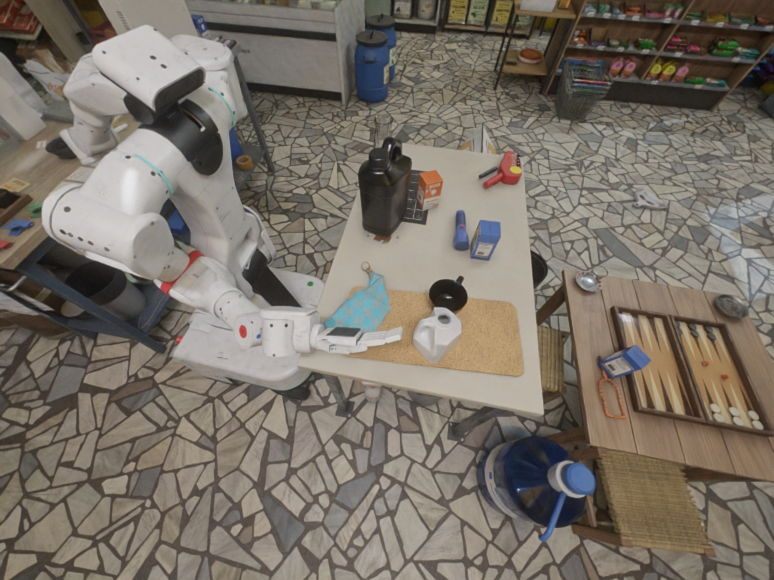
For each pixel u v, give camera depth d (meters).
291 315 0.609
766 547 1.205
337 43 2.539
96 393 1.494
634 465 1.092
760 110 2.979
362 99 2.978
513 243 1.029
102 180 0.494
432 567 1.163
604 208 2.223
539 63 3.081
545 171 2.444
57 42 2.935
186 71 0.498
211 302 0.714
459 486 1.303
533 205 2.232
